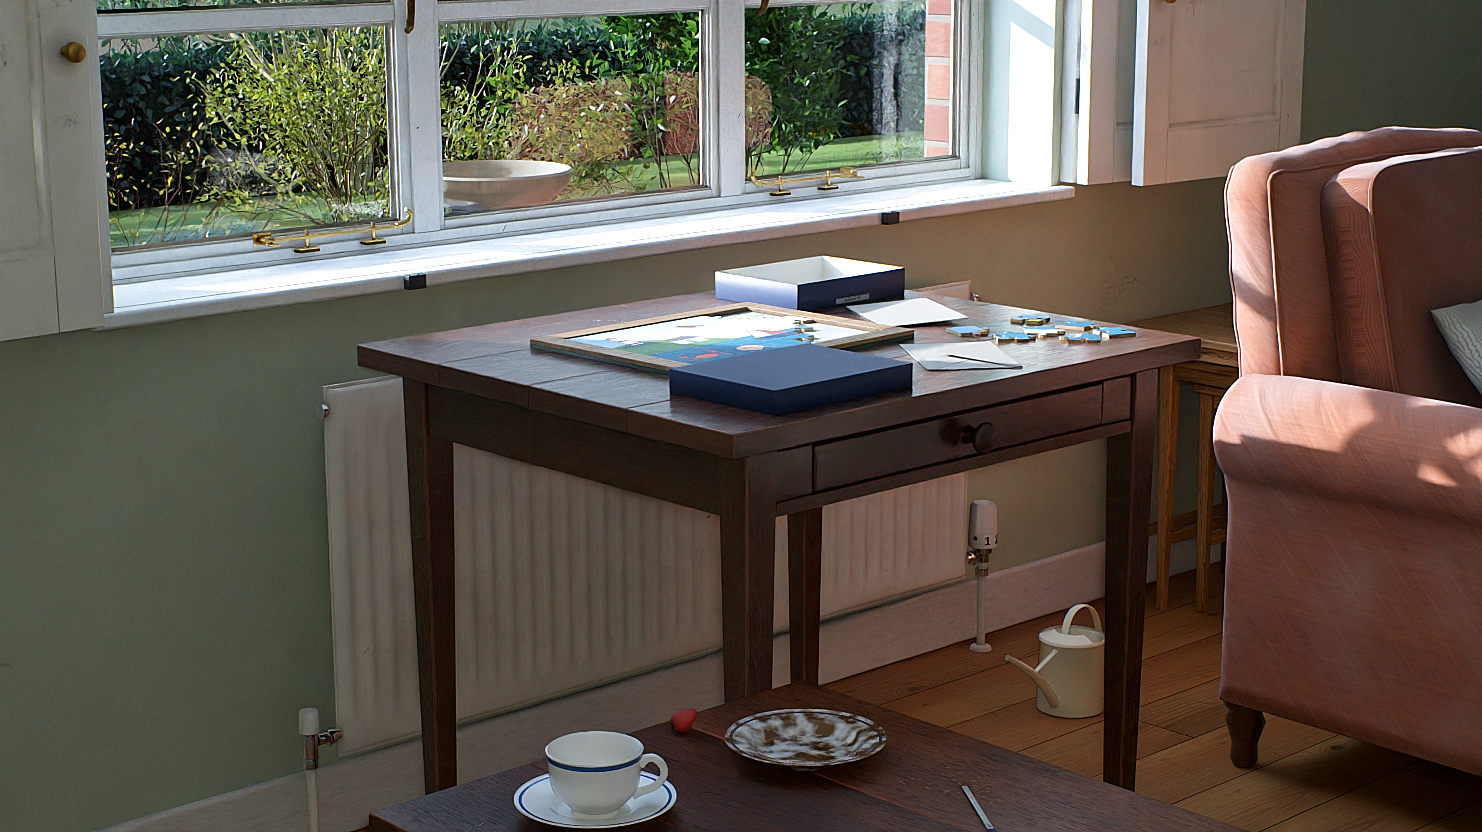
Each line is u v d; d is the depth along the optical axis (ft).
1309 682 11.026
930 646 13.318
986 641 13.521
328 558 10.538
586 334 9.749
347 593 10.356
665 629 11.688
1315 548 10.886
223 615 10.216
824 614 12.440
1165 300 14.375
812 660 11.559
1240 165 11.086
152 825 10.075
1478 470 10.049
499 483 10.844
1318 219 11.090
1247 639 11.250
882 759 7.629
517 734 11.369
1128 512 9.864
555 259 11.007
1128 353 9.503
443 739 10.085
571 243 11.349
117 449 9.745
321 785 10.638
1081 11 13.262
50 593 9.642
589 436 8.959
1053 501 13.948
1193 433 14.783
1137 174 13.310
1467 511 10.134
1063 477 13.976
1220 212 14.612
